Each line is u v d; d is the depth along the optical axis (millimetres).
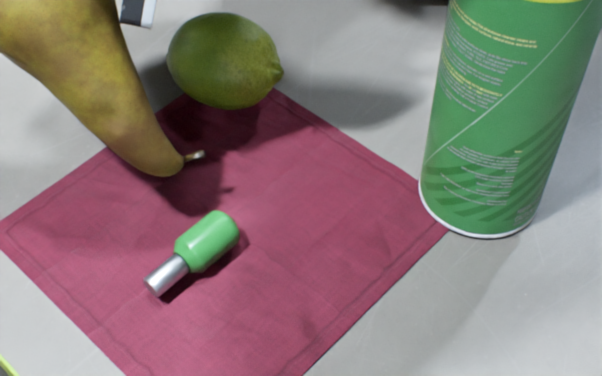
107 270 408
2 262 414
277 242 416
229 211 430
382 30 525
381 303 392
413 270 403
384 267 403
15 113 485
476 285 397
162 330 384
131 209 432
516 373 366
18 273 410
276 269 404
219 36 438
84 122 362
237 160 454
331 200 433
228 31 439
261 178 444
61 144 467
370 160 451
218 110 480
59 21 330
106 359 377
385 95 485
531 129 351
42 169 455
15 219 431
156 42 524
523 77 328
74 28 334
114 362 374
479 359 371
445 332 380
